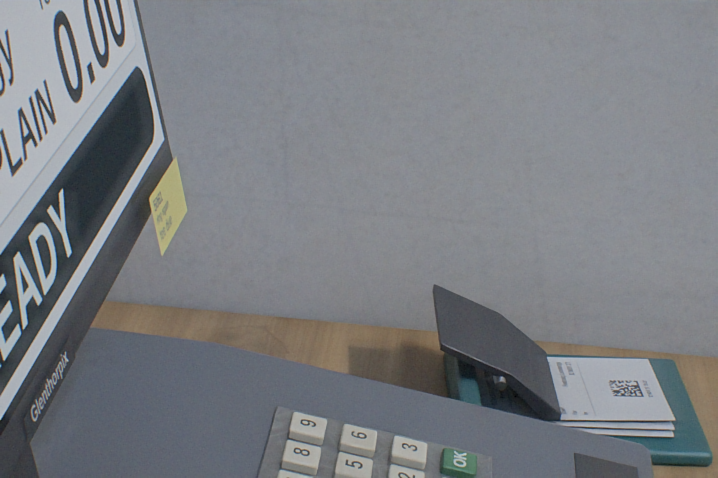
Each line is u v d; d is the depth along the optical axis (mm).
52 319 448
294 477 556
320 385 628
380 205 758
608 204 748
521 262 766
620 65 715
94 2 519
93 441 563
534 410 693
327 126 741
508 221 756
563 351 771
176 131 749
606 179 742
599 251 759
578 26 708
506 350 691
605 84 720
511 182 747
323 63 727
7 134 426
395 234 765
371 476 575
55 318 450
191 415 587
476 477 591
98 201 502
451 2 708
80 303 478
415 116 735
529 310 778
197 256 780
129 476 545
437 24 714
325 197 759
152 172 575
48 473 542
